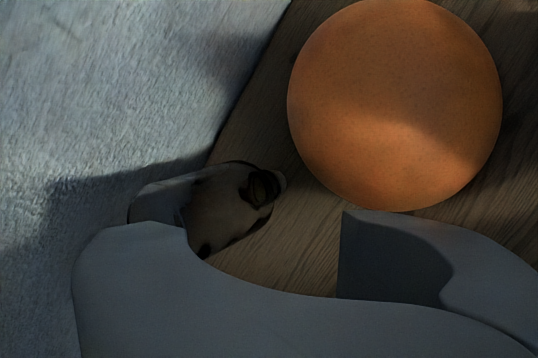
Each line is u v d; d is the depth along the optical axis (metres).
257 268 0.315
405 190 0.201
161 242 0.107
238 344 0.066
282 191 0.292
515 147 0.223
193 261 0.093
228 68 0.274
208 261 0.335
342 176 0.207
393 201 0.209
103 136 0.227
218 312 0.074
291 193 0.292
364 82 0.188
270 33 0.283
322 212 0.284
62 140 0.206
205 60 0.251
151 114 0.246
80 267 0.092
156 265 0.091
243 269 0.321
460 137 0.188
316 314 0.074
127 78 0.214
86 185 0.241
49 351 0.329
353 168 0.201
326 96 0.197
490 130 0.197
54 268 0.266
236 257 0.322
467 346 0.064
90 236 0.276
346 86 0.191
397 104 0.184
